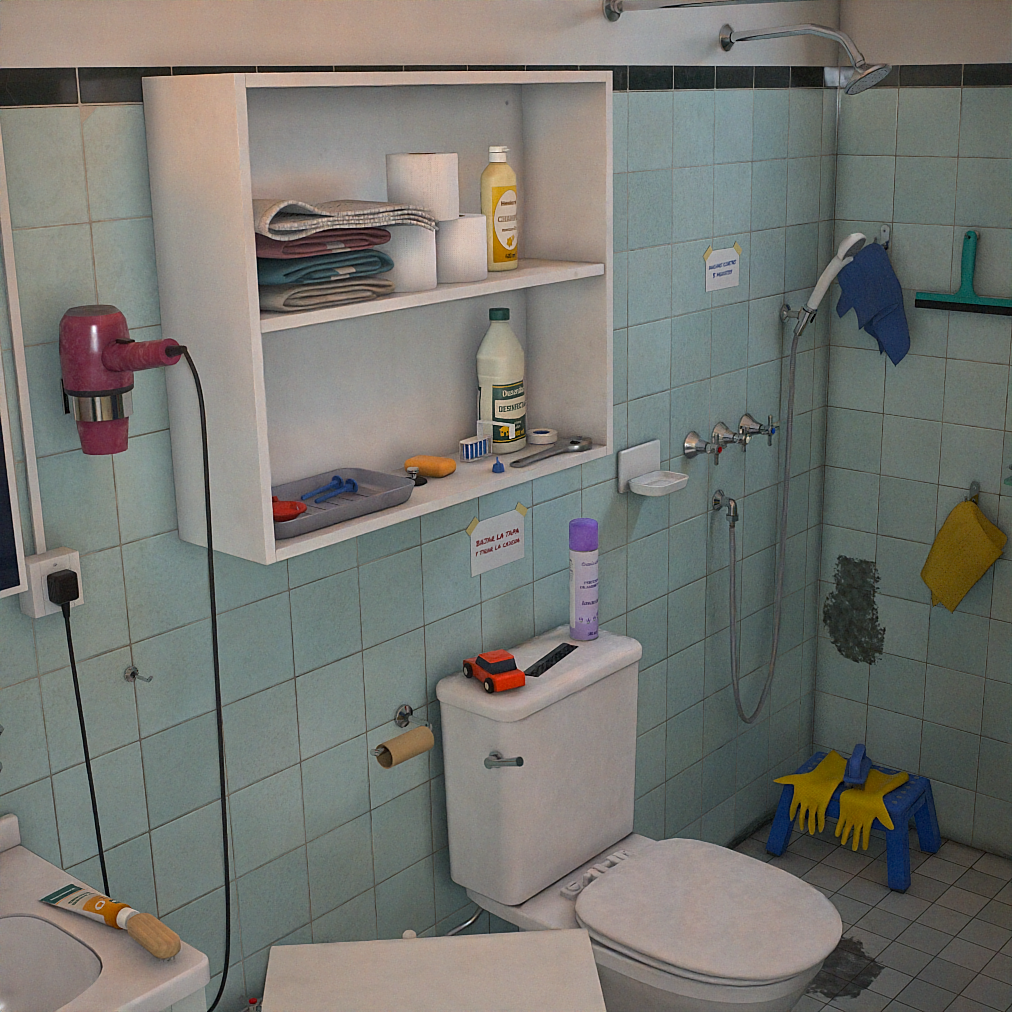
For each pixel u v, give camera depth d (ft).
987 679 11.351
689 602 10.683
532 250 8.499
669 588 10.445
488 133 8.134
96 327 6.110
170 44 6.527
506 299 8.487
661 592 10.373
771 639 11.730
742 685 11.495
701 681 11.004
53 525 6.489
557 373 8.582
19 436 6.285
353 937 8.485
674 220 9.733
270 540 6.611
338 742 8.117
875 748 12.172
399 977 5.309
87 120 6.275
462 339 8.257
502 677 8.341
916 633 11.678
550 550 9.302
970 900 10.996
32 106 6.066
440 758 8.816
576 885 8.749
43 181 6.165
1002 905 10.915
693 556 10.618
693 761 11.115
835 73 11.022
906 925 10.691
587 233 8.207
